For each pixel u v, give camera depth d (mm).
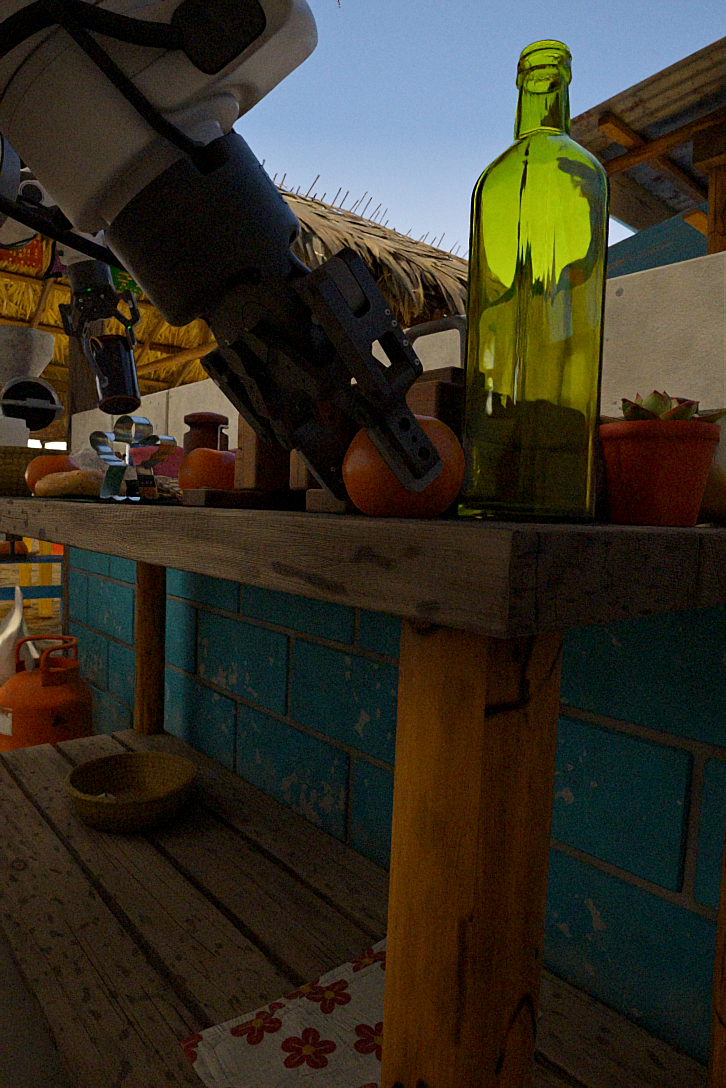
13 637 1977
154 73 238
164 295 282
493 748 271
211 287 273
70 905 918
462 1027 276
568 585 229
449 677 275
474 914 274
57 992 750
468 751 272
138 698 1618
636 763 799
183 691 1718
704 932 738
